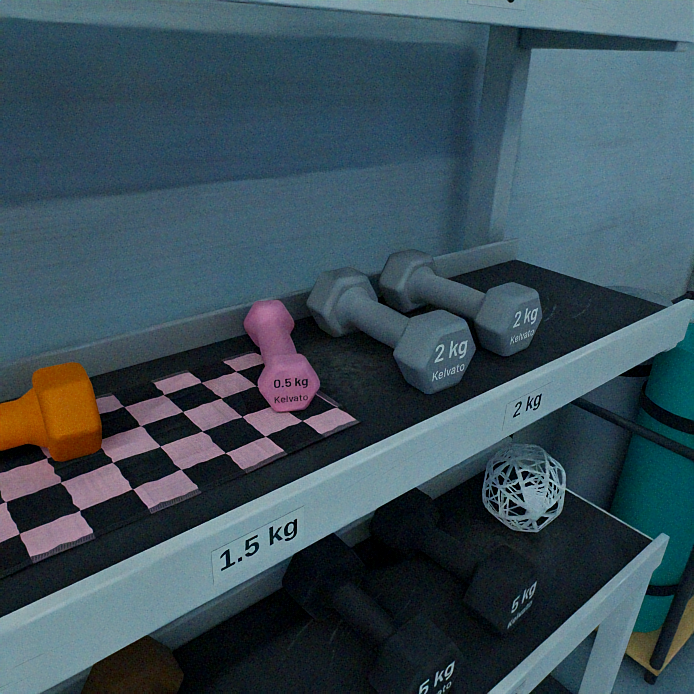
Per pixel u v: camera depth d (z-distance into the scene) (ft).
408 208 3.016
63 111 1.889
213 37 2.101
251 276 2.563
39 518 1.274
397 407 1.738
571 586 2.605
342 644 2.311
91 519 1.275
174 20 2.000
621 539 2.872
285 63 2.309
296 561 2.356
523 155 3.454
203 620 2.329
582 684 3.345
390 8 1.334
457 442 1.675
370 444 1.569
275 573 2.506
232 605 2.406
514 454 3.040
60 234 2.014
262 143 2.370
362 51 2.511
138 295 2.268
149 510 1.306
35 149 1.877
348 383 1.854
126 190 2.100
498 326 1.970
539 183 3.653
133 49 1.952
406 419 1.683
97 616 1.091
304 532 1.386
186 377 1.837
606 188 4.181
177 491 1.365
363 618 2.196
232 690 2.130
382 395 1.796
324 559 2.318
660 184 4.683
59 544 1.206
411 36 2.644
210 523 1.223
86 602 1.064
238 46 2.169
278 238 2.581
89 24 1.849
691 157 4.860
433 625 2.068
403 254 2.331
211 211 2.335
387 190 2.882
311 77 2.402
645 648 3.853
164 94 2.065
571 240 4.134
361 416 1.688
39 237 1.976
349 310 2.052
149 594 1.152
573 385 2.022
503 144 2.846
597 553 2.785
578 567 2.704
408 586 2.574
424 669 1.927
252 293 2.598
